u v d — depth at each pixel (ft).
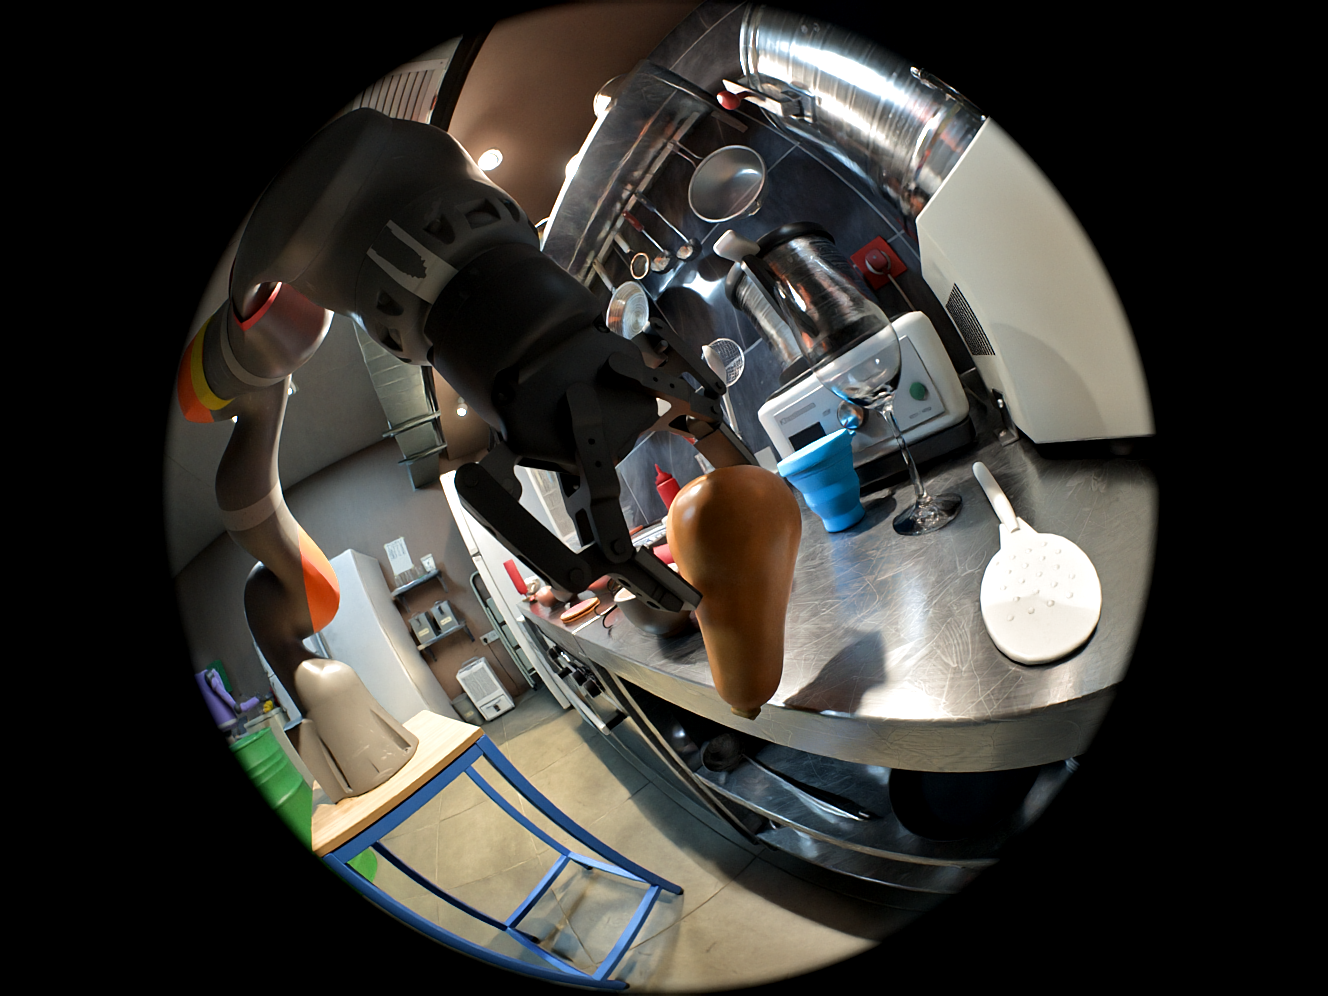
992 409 0.847
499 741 5.005
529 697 7.100
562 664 3.041
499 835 2.076
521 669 7.497
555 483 4.938
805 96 0.281
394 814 0.457
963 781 0.358
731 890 0.978
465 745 1.037
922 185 0.299
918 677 0.271
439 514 7.926
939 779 0.454
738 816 1.280
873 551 0.679
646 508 4.083
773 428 1.306
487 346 0.290
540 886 1.038
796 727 0.383
